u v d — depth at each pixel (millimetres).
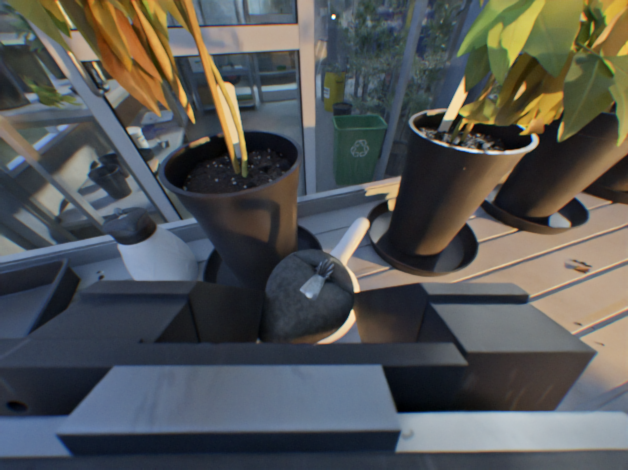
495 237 477
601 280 396
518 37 180
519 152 249
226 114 254
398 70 2191
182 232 450
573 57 176
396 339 70
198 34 173
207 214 220
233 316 80
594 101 178
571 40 175
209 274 388
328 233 490
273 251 291
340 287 134
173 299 50
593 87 177
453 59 1404
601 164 385
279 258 311
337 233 485
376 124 1790
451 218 339
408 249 422
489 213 521
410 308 60
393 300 73
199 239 476
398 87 1308
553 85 200
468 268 417
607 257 432
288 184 235
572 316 351
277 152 298
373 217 502
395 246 447
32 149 995
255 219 235
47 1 129
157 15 183
